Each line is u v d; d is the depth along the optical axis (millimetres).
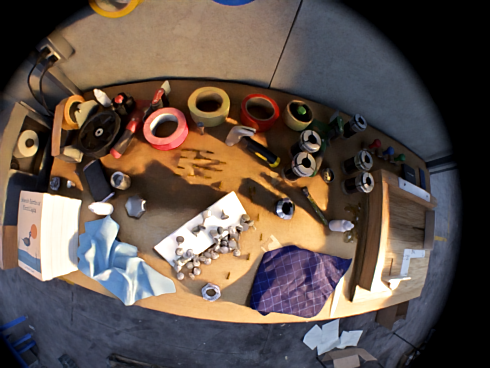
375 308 420
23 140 367
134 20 216
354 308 421
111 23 207
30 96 373
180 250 372
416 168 438
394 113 334
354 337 1277
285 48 290
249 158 440
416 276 403
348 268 427
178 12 212
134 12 192
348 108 433
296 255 414
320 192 436
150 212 436
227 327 1301
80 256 417
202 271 430
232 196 380
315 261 405
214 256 415
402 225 412
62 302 1309
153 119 407
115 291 428
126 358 1271
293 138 442
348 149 441
